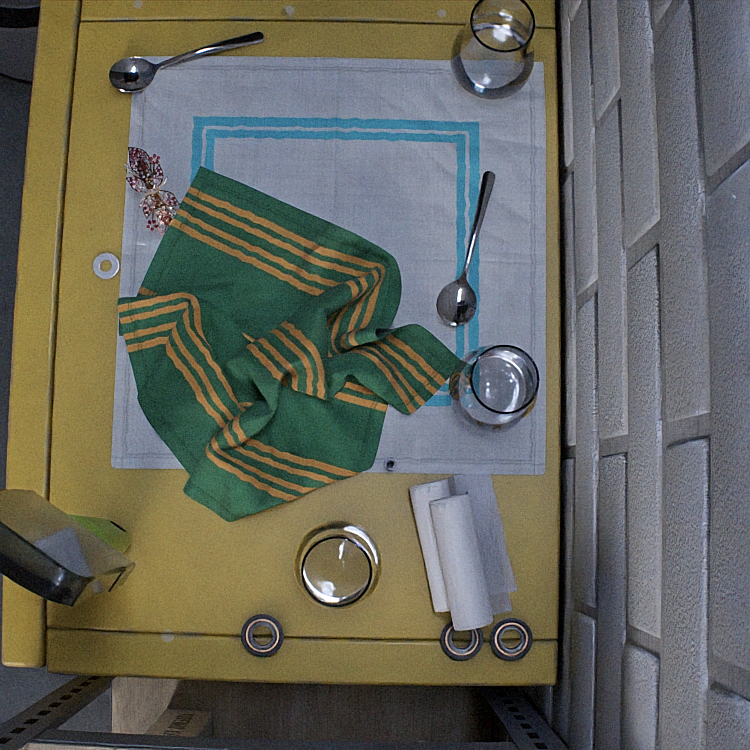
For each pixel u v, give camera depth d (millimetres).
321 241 899
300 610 889
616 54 748
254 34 941
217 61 940
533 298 920
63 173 934
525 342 916
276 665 884
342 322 914
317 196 928
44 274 922
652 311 648
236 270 915
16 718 879
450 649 881
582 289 865
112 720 1245
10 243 1855
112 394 907
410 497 901
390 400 896
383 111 937
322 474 889
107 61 940
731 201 505
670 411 608
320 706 1250
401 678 884
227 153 931
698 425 563
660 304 641
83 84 938
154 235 922
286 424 904
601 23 789
